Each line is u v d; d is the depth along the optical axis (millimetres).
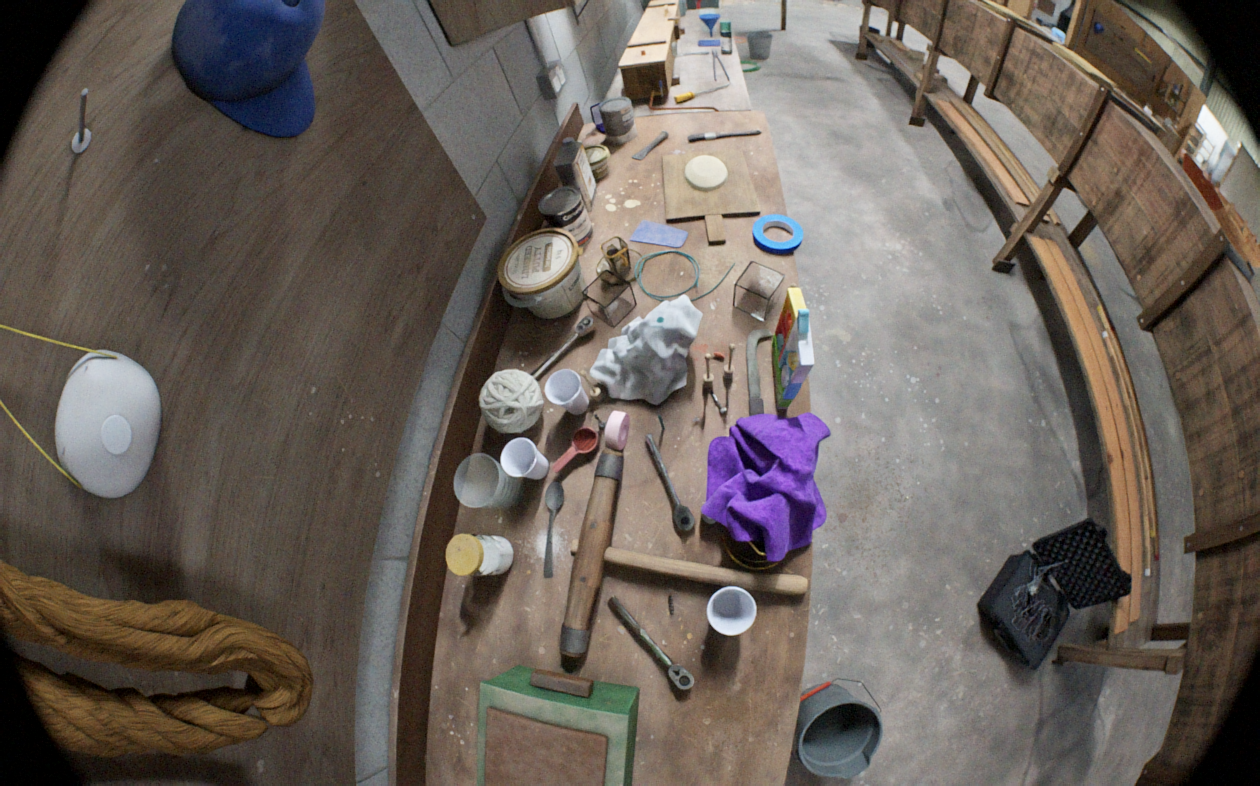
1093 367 933
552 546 631
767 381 688
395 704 468
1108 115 459
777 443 527
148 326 171
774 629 519
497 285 807
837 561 1260
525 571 631
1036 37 685
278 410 340
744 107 1235
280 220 309
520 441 641
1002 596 933
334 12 255
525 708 423
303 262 355
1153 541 564
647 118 1160
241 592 262
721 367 718
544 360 804
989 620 979
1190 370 358
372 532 487
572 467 695
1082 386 1206
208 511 240
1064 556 818
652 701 505
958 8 1087
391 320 522
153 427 171
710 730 468
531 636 581
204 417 243
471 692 550
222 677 199
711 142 1029
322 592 382
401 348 549
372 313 482
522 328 853
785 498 504
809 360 496
